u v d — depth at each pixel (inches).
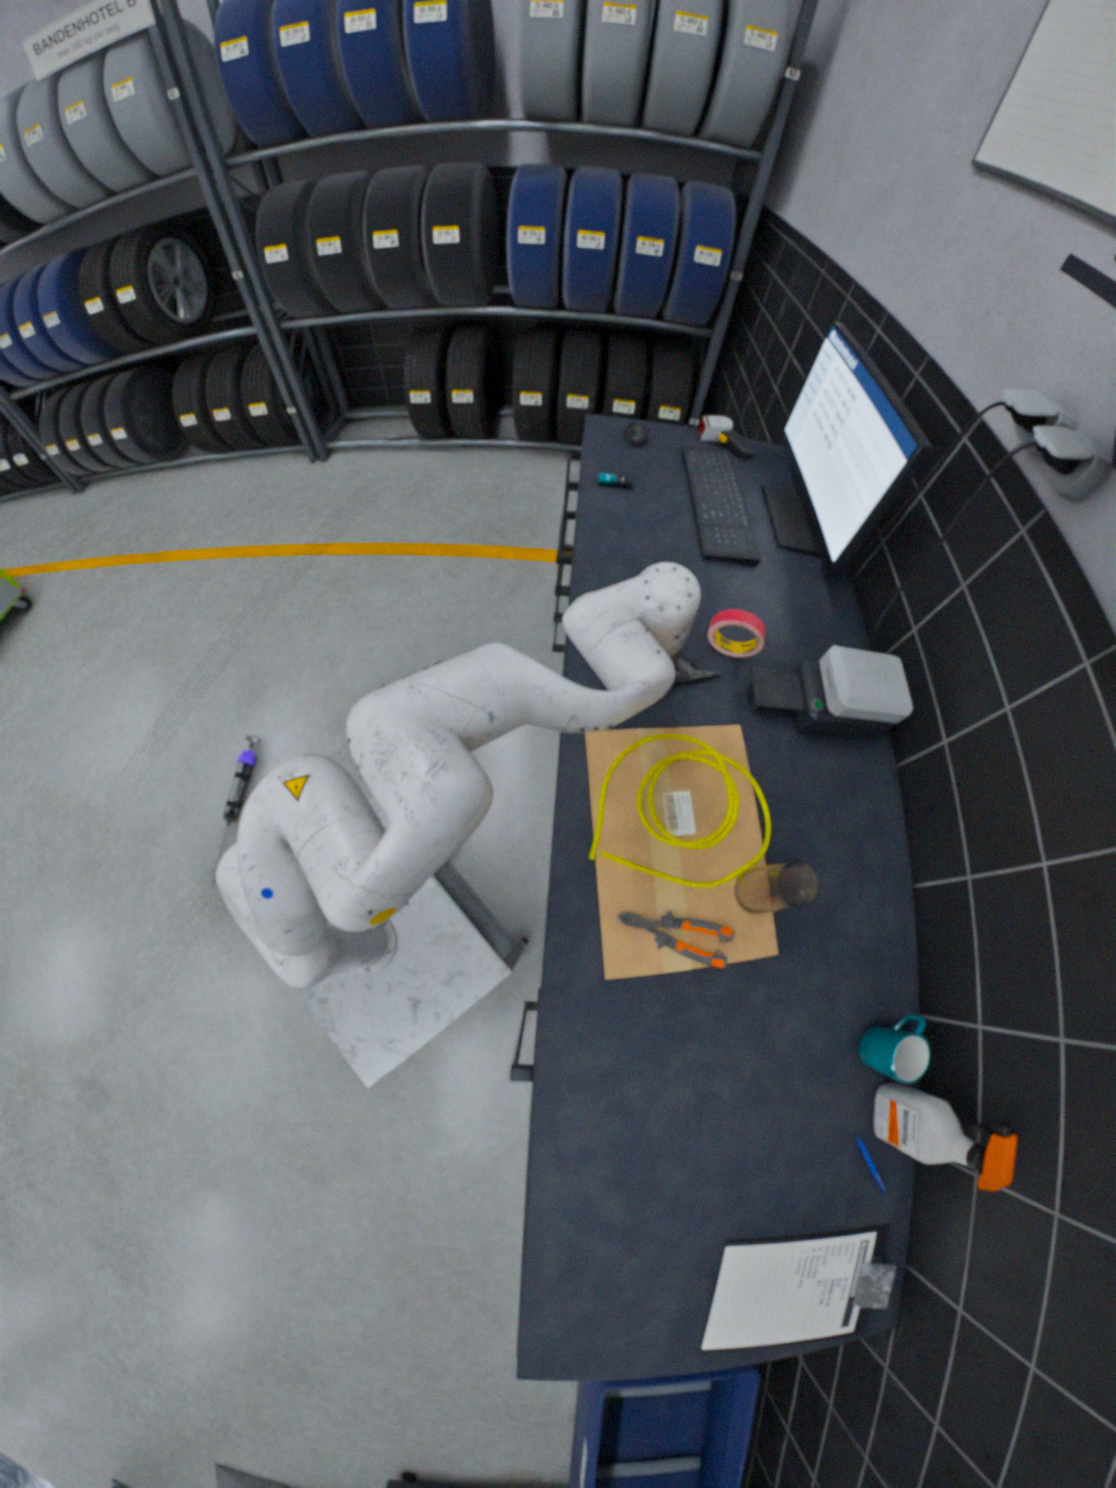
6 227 29.77
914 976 26.99
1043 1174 13.33
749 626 31.93
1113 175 8.08
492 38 31.34
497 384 91.87
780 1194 21.32
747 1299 18.22
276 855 14.85
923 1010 25.85
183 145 31.15
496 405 94.20
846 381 30.26
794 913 28.54
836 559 34.22
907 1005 26.20
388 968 30.67
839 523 33.47
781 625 37.37
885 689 29.24
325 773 15.21
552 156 51.53
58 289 43.52
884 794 32.16
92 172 28.61
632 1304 18.29
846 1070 24.54
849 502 31.81
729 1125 23.20
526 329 74.38
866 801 31.85
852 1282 18.32
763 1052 25.04
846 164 29.70
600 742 32.12
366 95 30.55
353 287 56.25
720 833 30.21
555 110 35.15
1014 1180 14.72
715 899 28.55
